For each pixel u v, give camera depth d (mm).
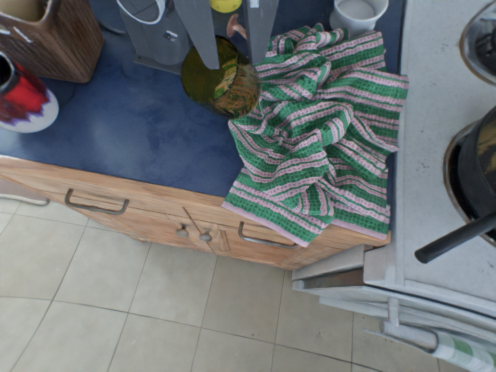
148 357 1162
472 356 504
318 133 406
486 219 366
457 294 396
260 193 434
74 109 483
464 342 515
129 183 441
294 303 1240
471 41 545
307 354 1178
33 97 411
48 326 1197
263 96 458
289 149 462
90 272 1265
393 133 476
